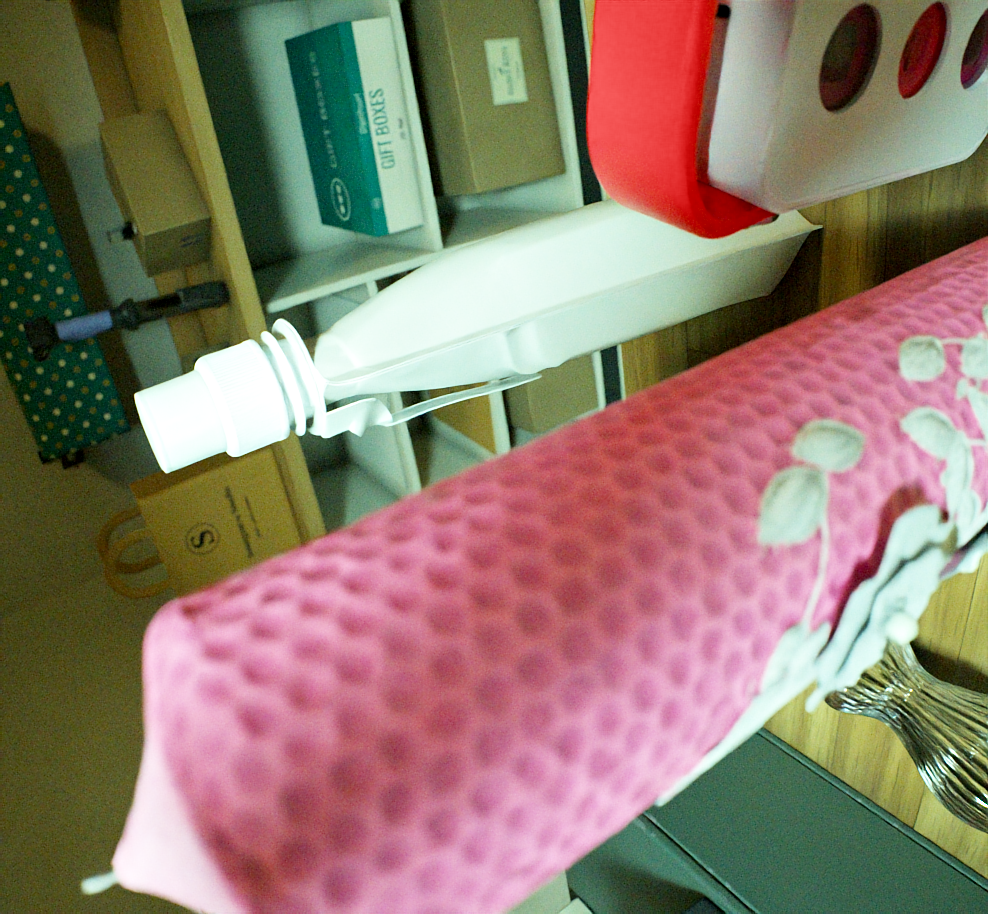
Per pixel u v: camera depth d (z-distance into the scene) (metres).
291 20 1.533
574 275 0.247
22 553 1.595
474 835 0.072
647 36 0.137
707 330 0.363
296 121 1.617
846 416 0.106
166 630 0.078
